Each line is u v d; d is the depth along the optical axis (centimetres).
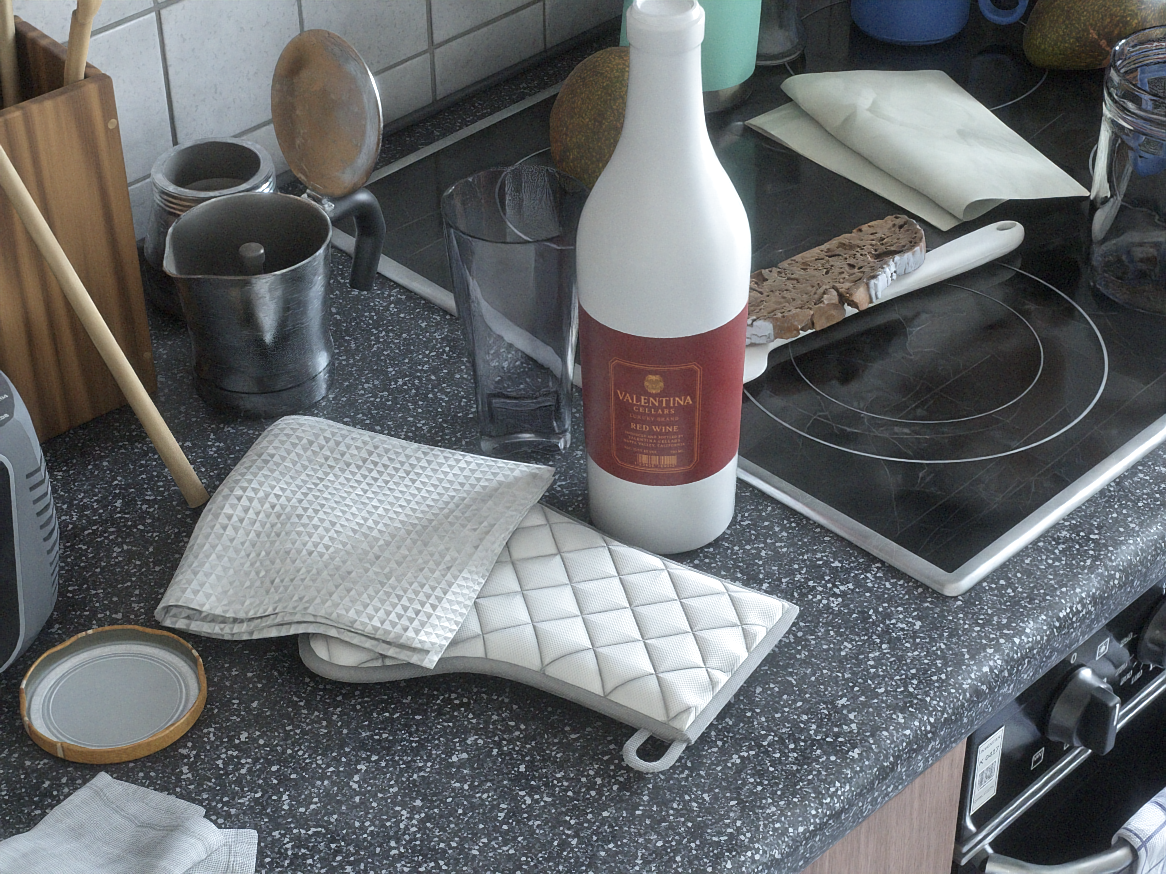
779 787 103.3
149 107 136.0
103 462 122.9
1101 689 119.9
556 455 123.0
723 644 107.2
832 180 144.6
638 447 111.9
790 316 127.7
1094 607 114.5
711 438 112.3
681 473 112.8
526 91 155.1
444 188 144.3
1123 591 116.1
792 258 134.3
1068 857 131.6
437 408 126.4
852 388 126.8
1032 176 142.4
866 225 136.1
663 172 104.7
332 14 143.4
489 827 101.5
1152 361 128.6
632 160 105.1
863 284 129.3
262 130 143.2
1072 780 127.1
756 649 108.1
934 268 133.9
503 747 105.5
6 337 119.5
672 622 108.4
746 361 127.7
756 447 122.7
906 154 143.1
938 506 118.5
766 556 116.1
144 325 125.3
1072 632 113.7
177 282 121.4
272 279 120.5
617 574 111.2
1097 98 152.7
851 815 104.5
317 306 123.9
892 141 144.2
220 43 137.8
